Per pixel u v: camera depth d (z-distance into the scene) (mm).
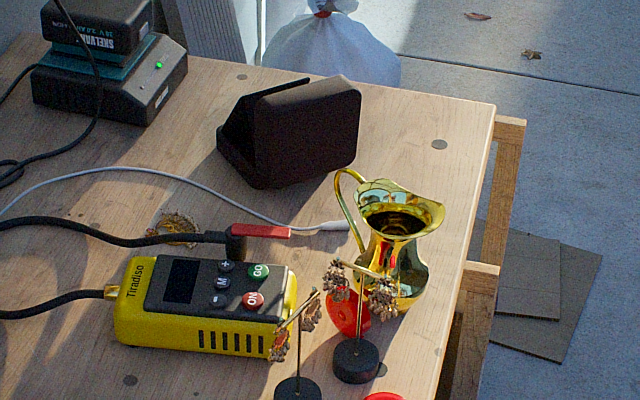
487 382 2349
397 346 1173
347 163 1337
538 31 3333
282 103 1254
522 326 2456
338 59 2597
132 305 1129
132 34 1386
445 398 1978
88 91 1406
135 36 1396
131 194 1332
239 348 1136
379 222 1175
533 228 2700
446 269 1257
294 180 1310
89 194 1329
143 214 1307
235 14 2439
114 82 1402
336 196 1212
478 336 1777
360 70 2614
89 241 1271
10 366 1134
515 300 2500
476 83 3125
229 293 1137
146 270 1165
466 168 1386
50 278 1227
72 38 1401
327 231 1296
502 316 2476
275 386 1129
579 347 2426
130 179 1351
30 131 1413
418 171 1379
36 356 1145
